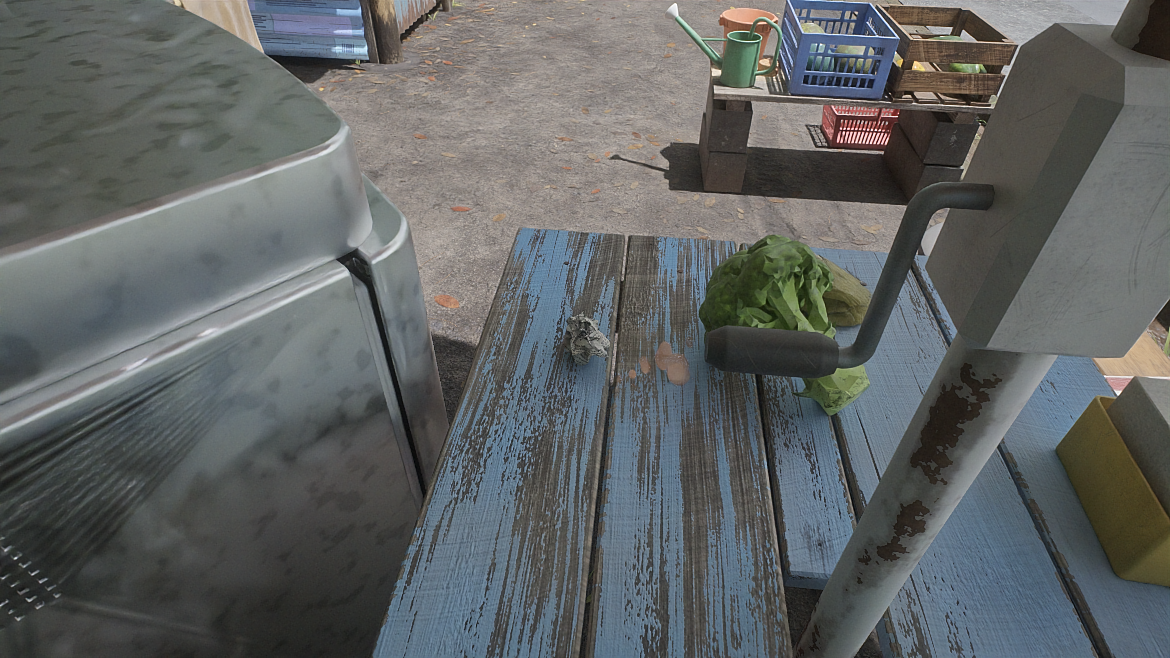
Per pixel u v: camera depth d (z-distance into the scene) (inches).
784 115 117.19
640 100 121.37
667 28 156.94
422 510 20.47
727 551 19.58
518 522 20.20
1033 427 23.61
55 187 15.93
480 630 17.63
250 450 20.17
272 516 22.14
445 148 104.21
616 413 23.75
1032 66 8.44
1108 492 19.88
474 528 20.01
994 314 9.29
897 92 82.80
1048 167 8.01
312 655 27.55
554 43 146.44
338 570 26.14
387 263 20.70
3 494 15.47
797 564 19.29
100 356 16.15
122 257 15.47
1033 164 8.25
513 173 98.08
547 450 22.39
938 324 28.48
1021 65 8.69
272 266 18.41
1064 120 7.71
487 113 115.34
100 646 19.51
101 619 19.09
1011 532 20.26
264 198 17.32
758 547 19.70
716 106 87.70
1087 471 20.95
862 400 24.49
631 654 17.22
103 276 15.36
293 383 20.17
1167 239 8.18
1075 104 7.53
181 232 16.18
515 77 129.41
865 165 102.39
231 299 17.98
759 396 24.98
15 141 17.84
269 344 18.89
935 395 11.82
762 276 21.81
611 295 29.17
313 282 19.20
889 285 10.25
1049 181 8.06
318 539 24.40
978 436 11.48
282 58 135.38
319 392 21.10
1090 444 20.96
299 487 22.43
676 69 134.78
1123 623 18.11
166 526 19.23
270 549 22.81
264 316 18.34
